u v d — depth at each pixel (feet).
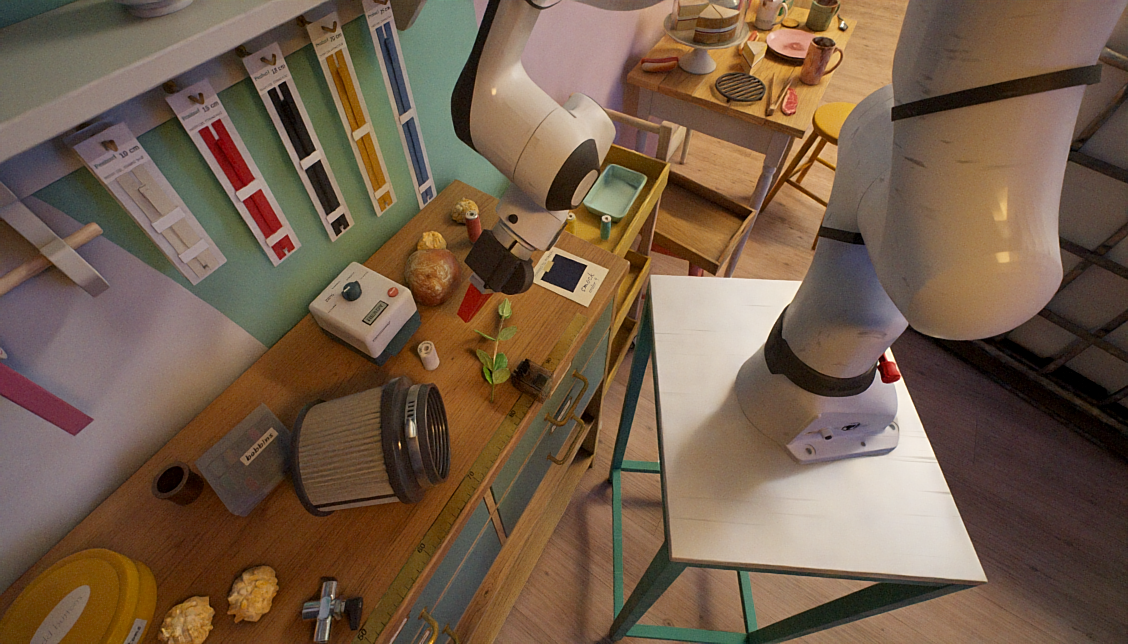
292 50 1.976
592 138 1.672
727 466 2.035
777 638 3.303
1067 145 1.016
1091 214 4.283
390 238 3.008
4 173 1.396
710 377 2.290
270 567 1.824
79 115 1.132
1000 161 1.011
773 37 5.395
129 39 1.261
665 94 4.986
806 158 8.177
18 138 1.059
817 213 7.360
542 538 4.375
